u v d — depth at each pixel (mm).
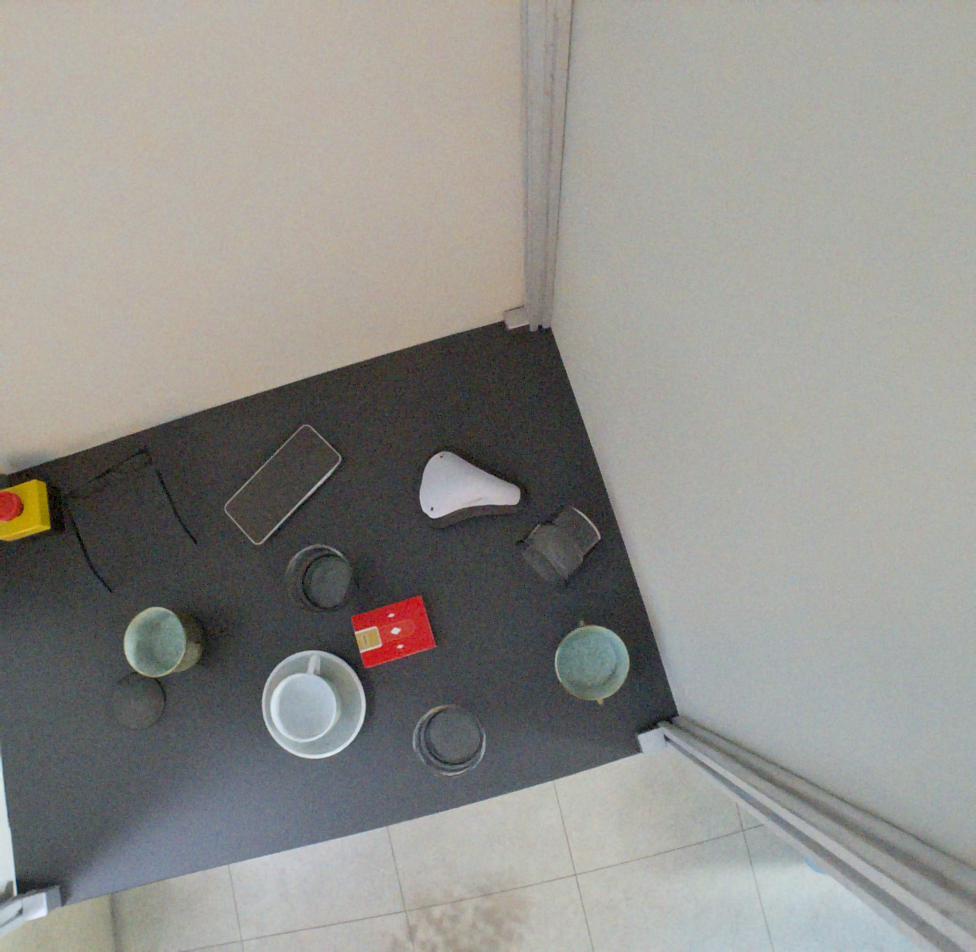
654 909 1493
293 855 1551
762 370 327
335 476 877
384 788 782
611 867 1521
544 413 887
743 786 464
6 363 653
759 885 1496
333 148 525
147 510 876
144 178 489
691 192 342
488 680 809
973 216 166
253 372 851
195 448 894
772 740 464
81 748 803
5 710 817
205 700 814
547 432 881
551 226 679
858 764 331
